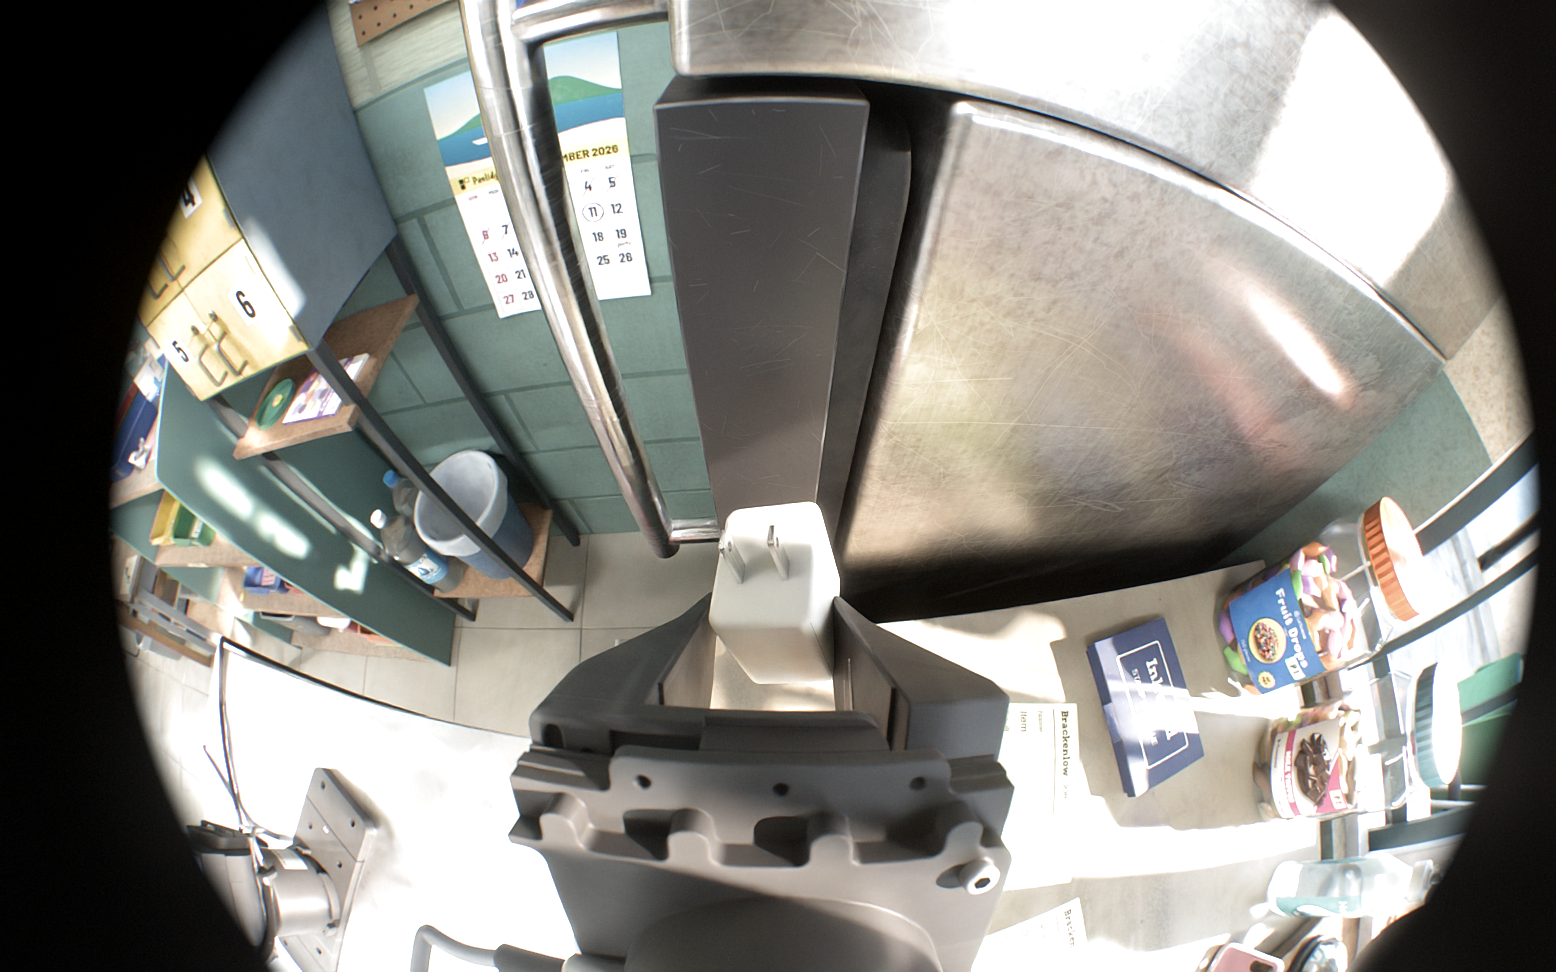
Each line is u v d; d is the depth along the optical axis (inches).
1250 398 7.04
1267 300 4.88
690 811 2.42
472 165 16.35
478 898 7.02
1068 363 6.19
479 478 36.87
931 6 2.33
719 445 7.12
